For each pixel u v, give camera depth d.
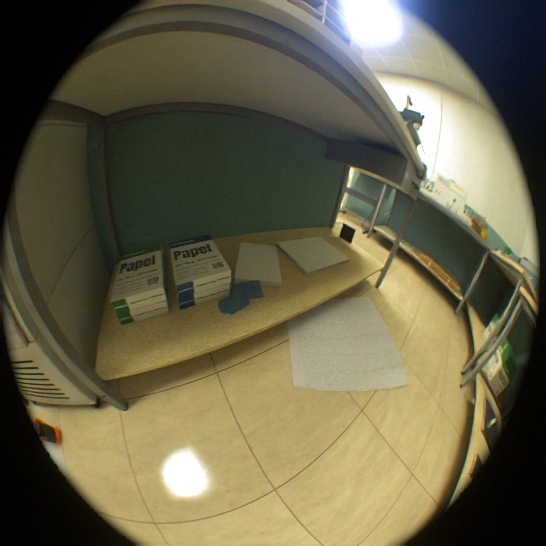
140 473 0.194
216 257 0.639
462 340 0.792
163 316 0.507
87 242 0.432
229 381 0.558
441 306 1.177
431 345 0.770
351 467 0.326
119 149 0.443
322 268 0.891
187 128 0.596
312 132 0.875
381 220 2.518
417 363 0.667
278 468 0.341
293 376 0.606
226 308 0.585
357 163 0.689
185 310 0.550
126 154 0.482
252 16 0.070
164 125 0.522
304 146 0.988
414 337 0.826
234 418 0.457
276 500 0.250
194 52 0.150
